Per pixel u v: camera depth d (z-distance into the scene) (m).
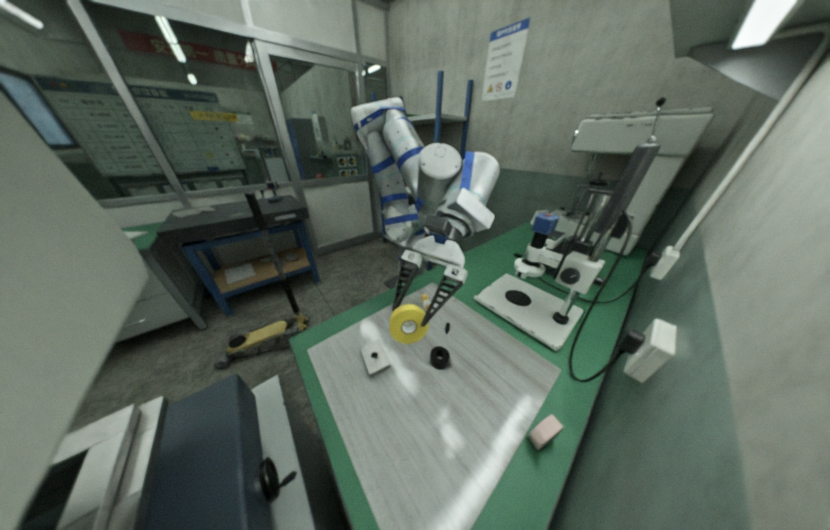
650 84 1.011
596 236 1.140
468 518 0.324
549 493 0.348
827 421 0.108
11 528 0.109
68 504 0.259
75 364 0.174
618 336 0.701
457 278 0.380
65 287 0.192
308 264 2.000
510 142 1.612
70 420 0.156
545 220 0.582
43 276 0.177
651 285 0.676
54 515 0.336
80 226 0.235
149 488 0.298
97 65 5.649
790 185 0.261
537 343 0.616
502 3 1.367
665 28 0.927
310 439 0.834
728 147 0.738
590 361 0.564
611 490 0.251
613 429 0.342
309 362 0.560
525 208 1.684
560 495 0.348
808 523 0.093
